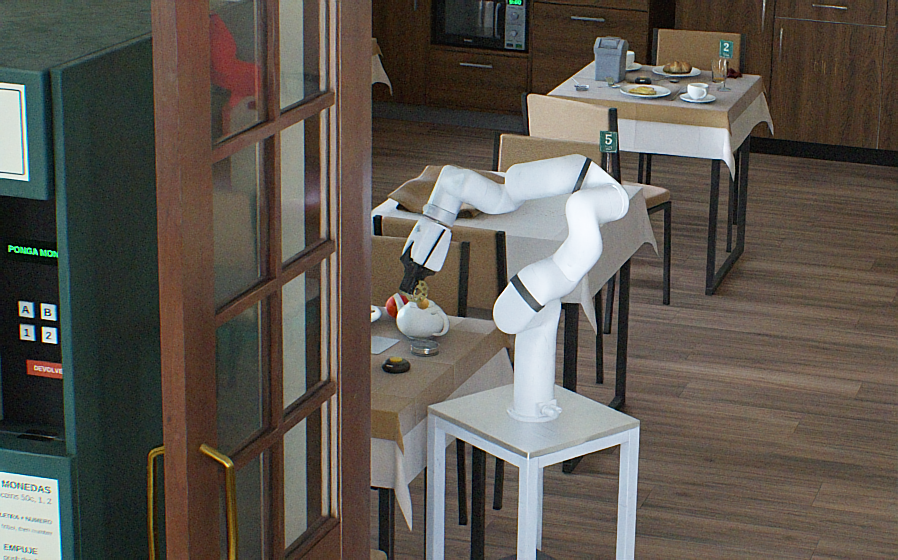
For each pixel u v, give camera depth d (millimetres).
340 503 4052
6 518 3477
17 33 3501
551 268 4784
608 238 6607
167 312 3324
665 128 8204
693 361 7638
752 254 8973
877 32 10307
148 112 3547
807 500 6472
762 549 6113
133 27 3597
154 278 3637
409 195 6611
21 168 3291
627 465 5006
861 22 10311
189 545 3435
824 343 7902
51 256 3460
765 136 10579
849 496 6518
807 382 7484
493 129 10913
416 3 10750
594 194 4743
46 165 3283
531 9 10620
